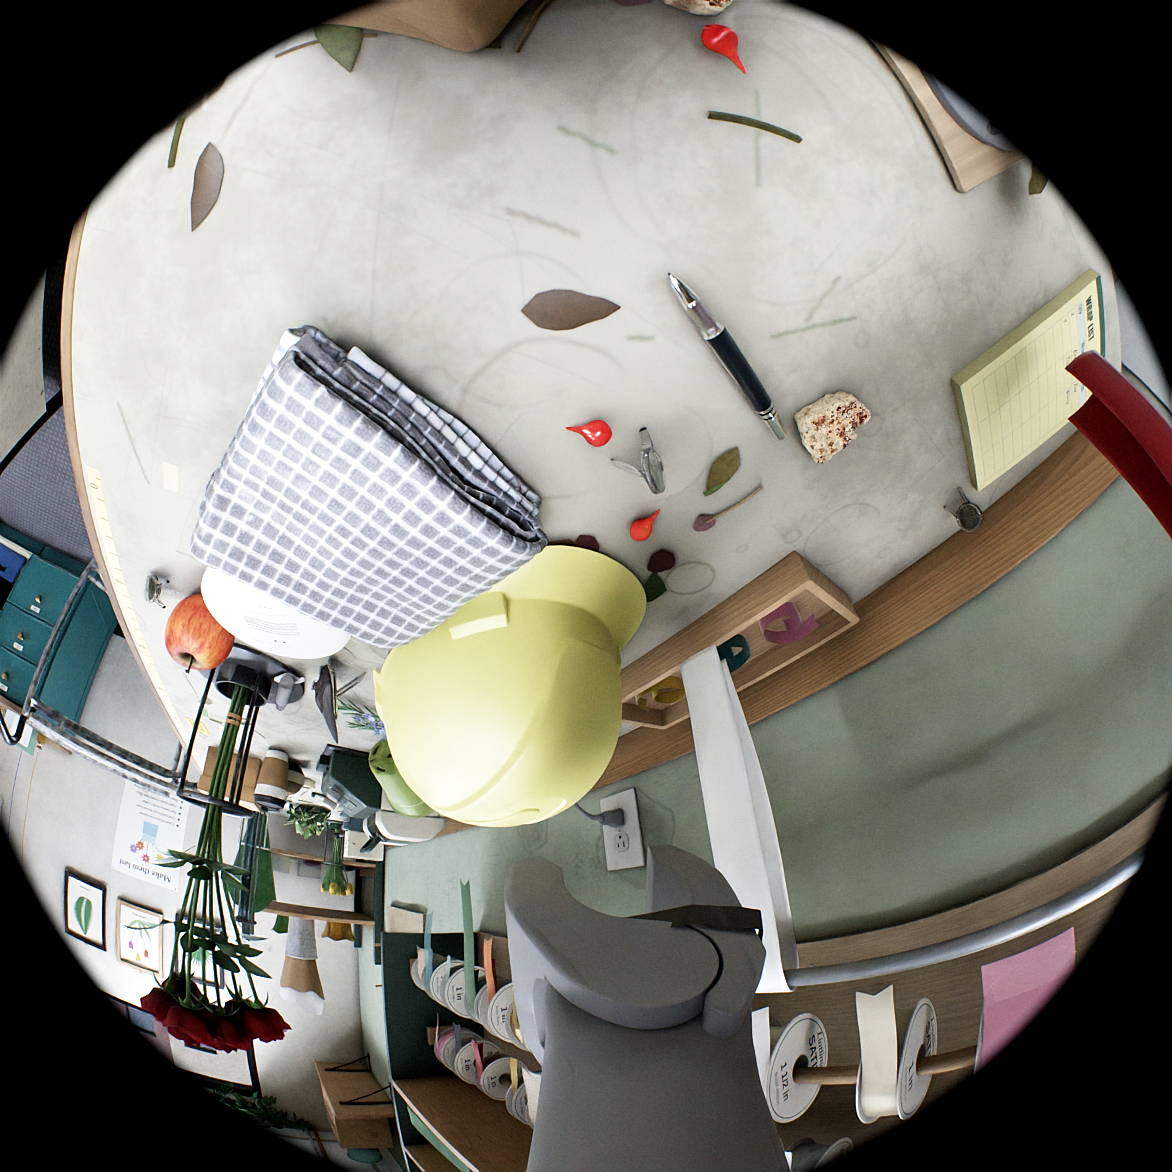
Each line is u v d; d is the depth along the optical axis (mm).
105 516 226
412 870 1268
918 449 265
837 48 65
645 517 308
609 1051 72
